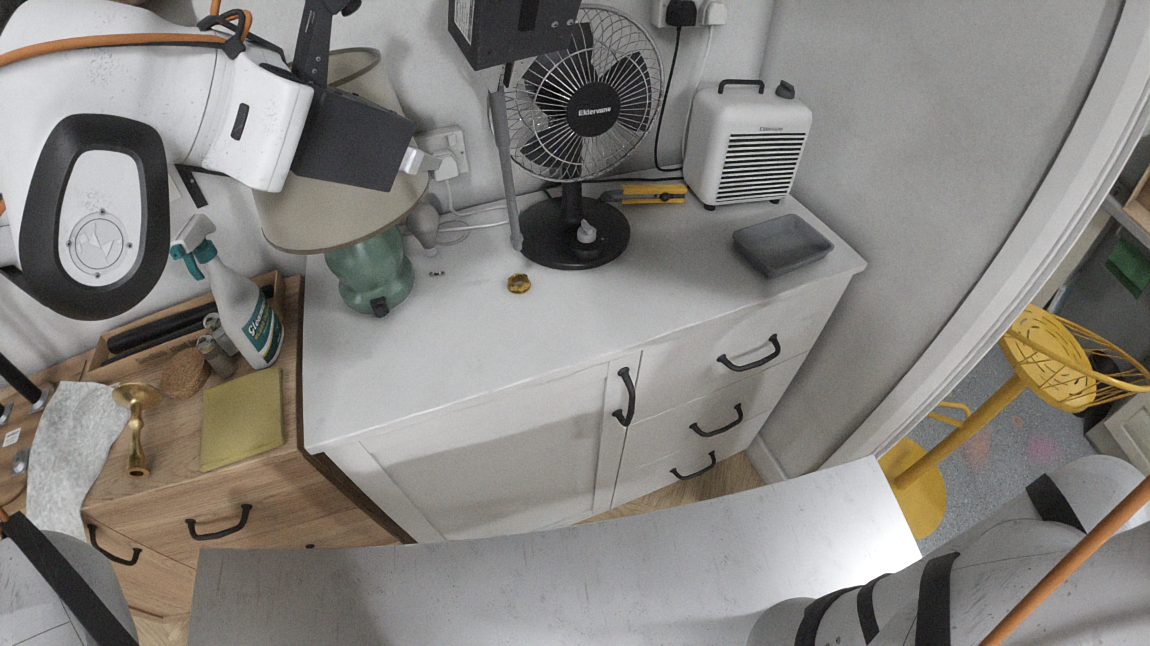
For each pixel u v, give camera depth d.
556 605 0.454
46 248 0.131
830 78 0.734
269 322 0.653
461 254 0.777
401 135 0.313
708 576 0.472
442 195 0.849
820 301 0.828
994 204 0.516
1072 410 0.650
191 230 0.481
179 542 0.638
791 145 0.771
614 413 0.797
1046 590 0.080
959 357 0.638
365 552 0.485
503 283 0.728
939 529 1.192
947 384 0.721
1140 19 0.206
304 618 0.423
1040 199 0.434
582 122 0.572
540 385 0.649
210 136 0.204
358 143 0.288
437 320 0.675
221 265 0.549
